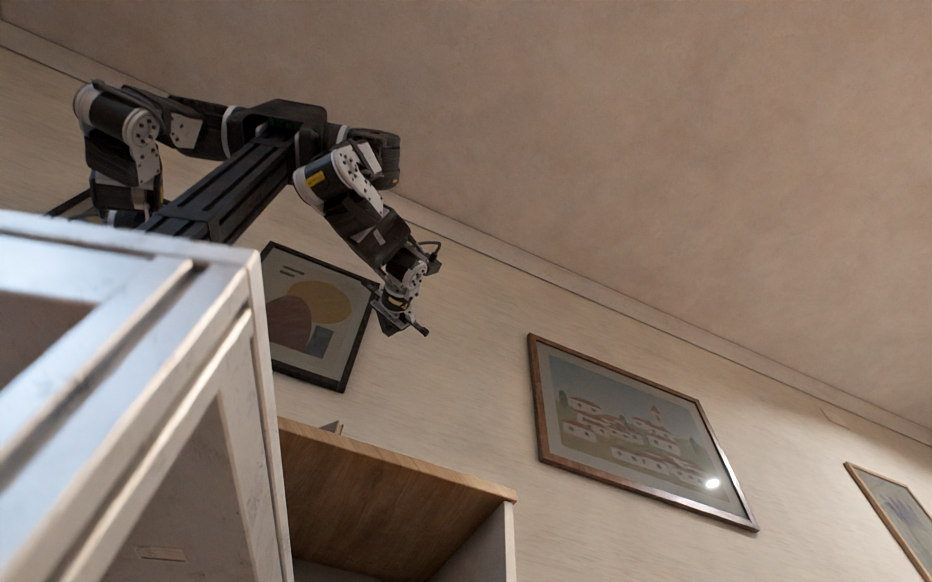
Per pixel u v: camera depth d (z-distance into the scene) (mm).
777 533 1799
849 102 2038
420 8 1889
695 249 2478
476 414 1573
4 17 1956
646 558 1435
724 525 1701
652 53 1954
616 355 2268
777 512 1897
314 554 987
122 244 219
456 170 2272
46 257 206
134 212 815
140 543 378
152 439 170
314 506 880
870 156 2169
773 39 1911
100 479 139
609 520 1483
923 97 2017
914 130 2096
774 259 2497
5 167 1477
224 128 843
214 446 240
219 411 224
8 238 212
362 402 1405
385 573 1025
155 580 416
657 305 2695
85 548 139
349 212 728
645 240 2457
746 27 1890
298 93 2091
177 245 226
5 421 140
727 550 1613
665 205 2341
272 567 361
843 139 2129
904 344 2800
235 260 224
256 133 824
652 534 1518
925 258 2464
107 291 195
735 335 2802
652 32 1910
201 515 279
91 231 223
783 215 2351
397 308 914
